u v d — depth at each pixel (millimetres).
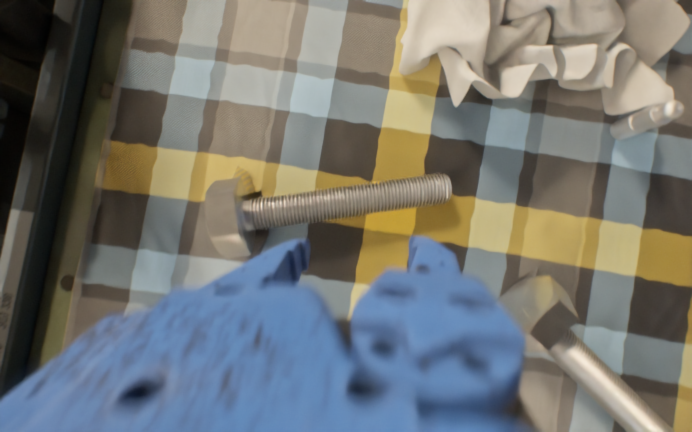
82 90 207
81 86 206
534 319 157
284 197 177
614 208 195
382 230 198
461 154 198
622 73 172
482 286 51
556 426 191
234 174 195
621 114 197
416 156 199
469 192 197
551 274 194
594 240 195
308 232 199
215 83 204
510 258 195
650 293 193
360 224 198
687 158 195
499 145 198
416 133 199
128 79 205
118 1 208
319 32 204
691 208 194
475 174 198
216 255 200
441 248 100
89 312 201
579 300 193
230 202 162
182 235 201
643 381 191
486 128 199
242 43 205
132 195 203
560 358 171
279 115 202
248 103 203
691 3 198
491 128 199
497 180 197
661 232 194
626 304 193
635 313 192
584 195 196
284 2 205
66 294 202
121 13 208
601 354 192
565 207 196
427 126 200
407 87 201
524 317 163
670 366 191
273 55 204
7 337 190
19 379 200
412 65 185
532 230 196
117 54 207
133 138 204
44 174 193
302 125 202
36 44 194
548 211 196
